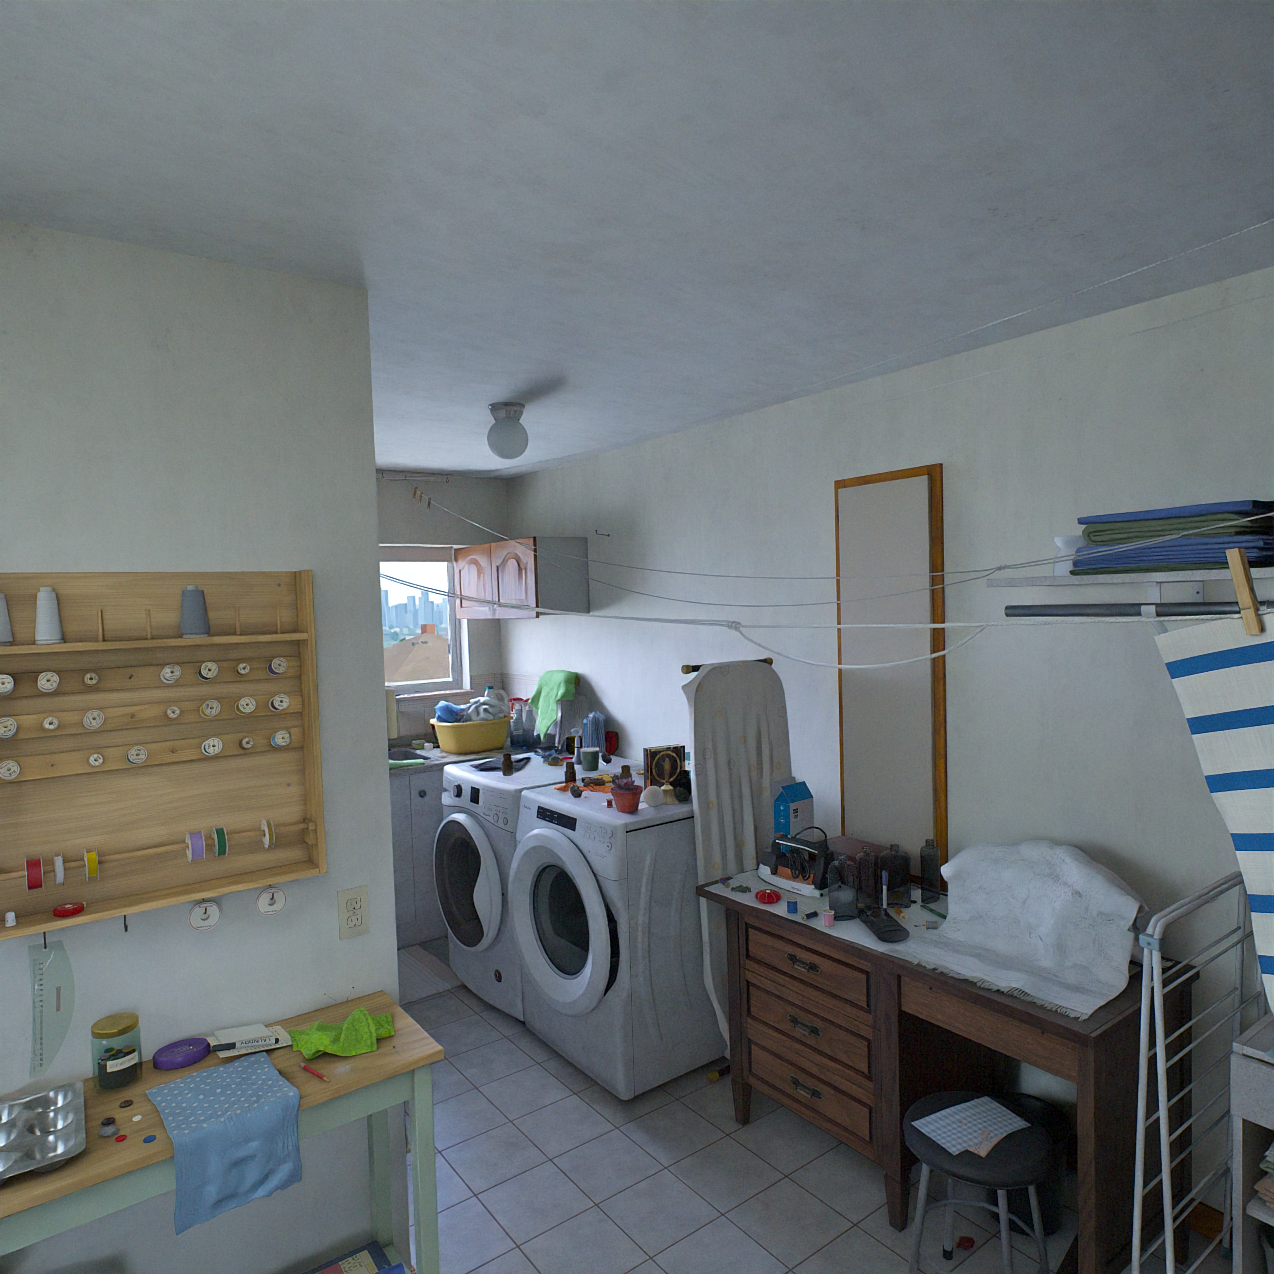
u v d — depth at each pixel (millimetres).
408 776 4266
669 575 3893
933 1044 2360
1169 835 2270
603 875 2898
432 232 1699
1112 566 2058
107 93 1216
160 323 1742
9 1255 1623
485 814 3557
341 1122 1665
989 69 1224
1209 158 1500
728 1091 2972
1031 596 2538
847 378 2949
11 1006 1617
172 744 1752
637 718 4147
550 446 4049
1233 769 725
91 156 1380
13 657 1603
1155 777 2290
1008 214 1699
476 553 4729
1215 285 2120
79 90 1207
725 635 3614
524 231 1708
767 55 1177
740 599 3530
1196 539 1917
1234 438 2104
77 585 1661
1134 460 2290
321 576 1941
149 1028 1754
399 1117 2074
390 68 1179
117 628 1702
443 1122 2845
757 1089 2981
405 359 2560
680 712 3881
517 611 4391
